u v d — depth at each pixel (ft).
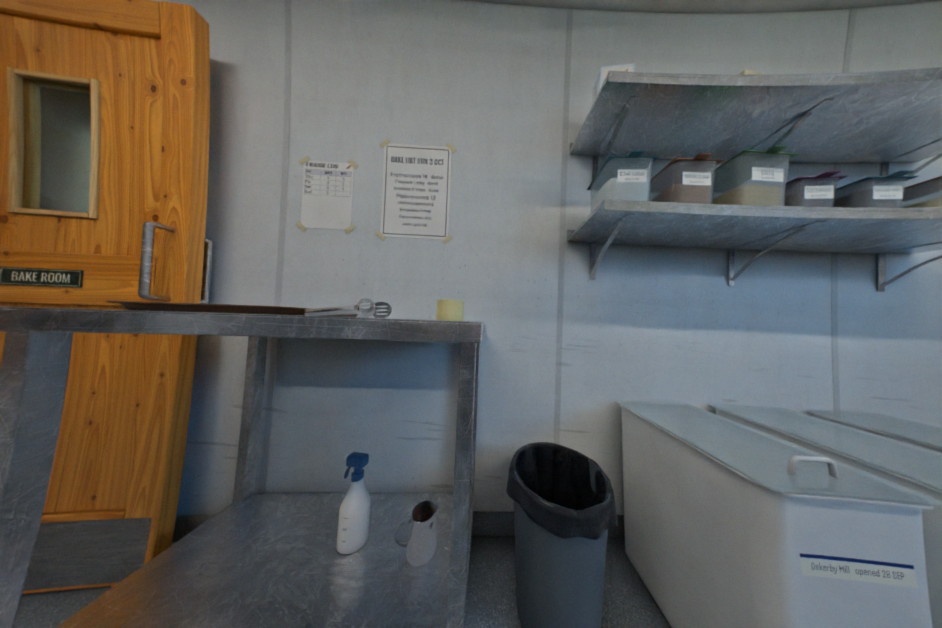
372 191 2.867
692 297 2.942
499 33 2.963
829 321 2.980
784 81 2.061
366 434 2.789
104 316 1.293
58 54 2.504
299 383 2.783
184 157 2.427
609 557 2.611
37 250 2.454
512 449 2.831
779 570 1.362
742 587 1.501
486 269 2.880
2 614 1.423
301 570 1.859
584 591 1.724
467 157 2.911
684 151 2.838
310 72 2.885
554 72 2.970
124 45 2.501
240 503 2.503
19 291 2.407
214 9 2.873
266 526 2.234
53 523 2.338
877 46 3.082
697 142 2.705
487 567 2.447
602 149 2.829
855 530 1.361
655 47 3.014
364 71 2.904
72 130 2.795
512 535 2.798
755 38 3.050
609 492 1.911
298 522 2.274
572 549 1.705
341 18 2.913
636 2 2.945
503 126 2.934
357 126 2.883
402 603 1.656
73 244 2.452
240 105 2.851
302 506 2.462
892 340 2.993
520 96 2.950
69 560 2.327
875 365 2.979
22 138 2.490
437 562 1.926
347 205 2.852
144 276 2.227
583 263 2.916
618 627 2.037
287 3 2.895
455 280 2.866
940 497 1.517
